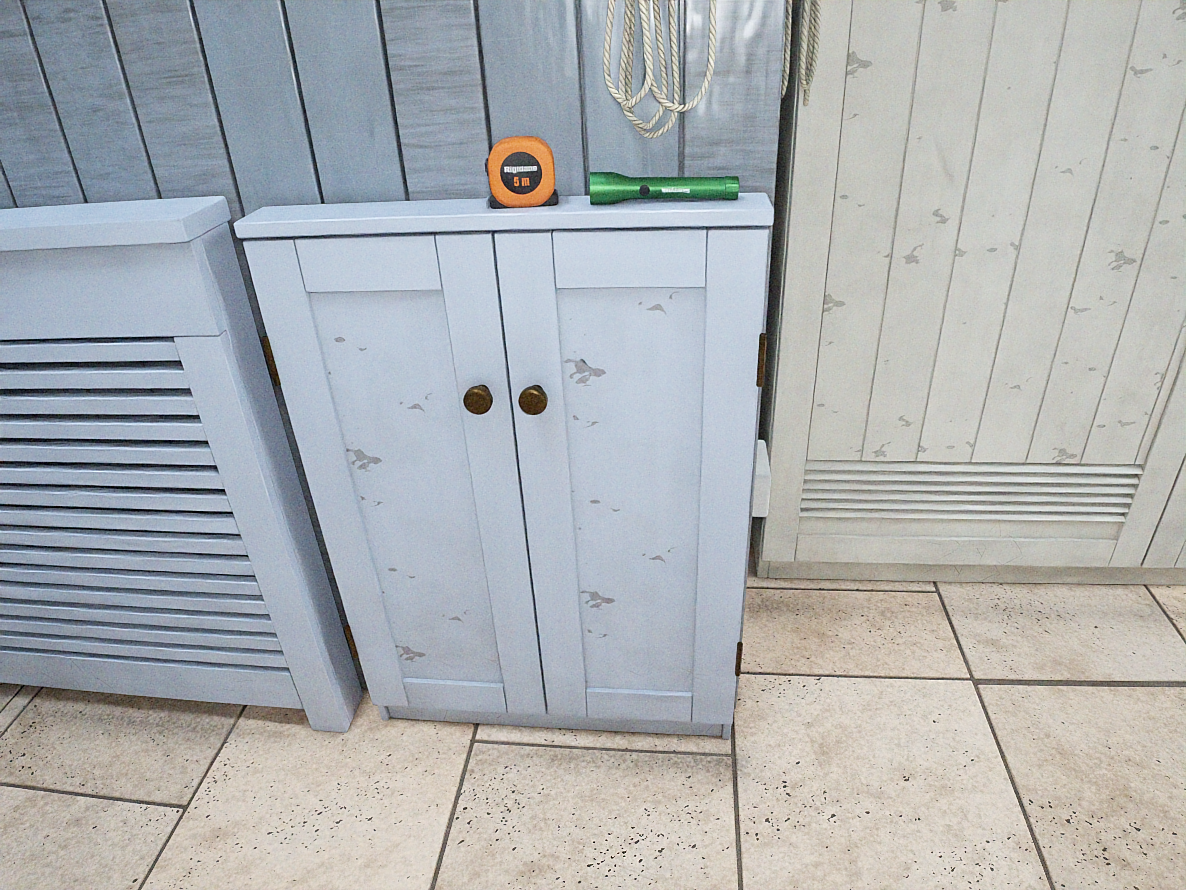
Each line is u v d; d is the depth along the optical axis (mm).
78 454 959
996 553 1359
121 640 1158
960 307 1139
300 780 1123
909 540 1363
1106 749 1095
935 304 1141
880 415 1246
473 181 820
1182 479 1243
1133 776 1052
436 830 1046
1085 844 972
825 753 1125
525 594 1023
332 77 778
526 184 759
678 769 1116
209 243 825
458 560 1013
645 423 878
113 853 1023
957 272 1113
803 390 1233
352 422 918
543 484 927
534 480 926
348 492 964
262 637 1104
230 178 843
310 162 826
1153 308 1107
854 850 991
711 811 1054
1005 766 1088
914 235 1092
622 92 736
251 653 1126
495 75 762
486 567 1005
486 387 864
